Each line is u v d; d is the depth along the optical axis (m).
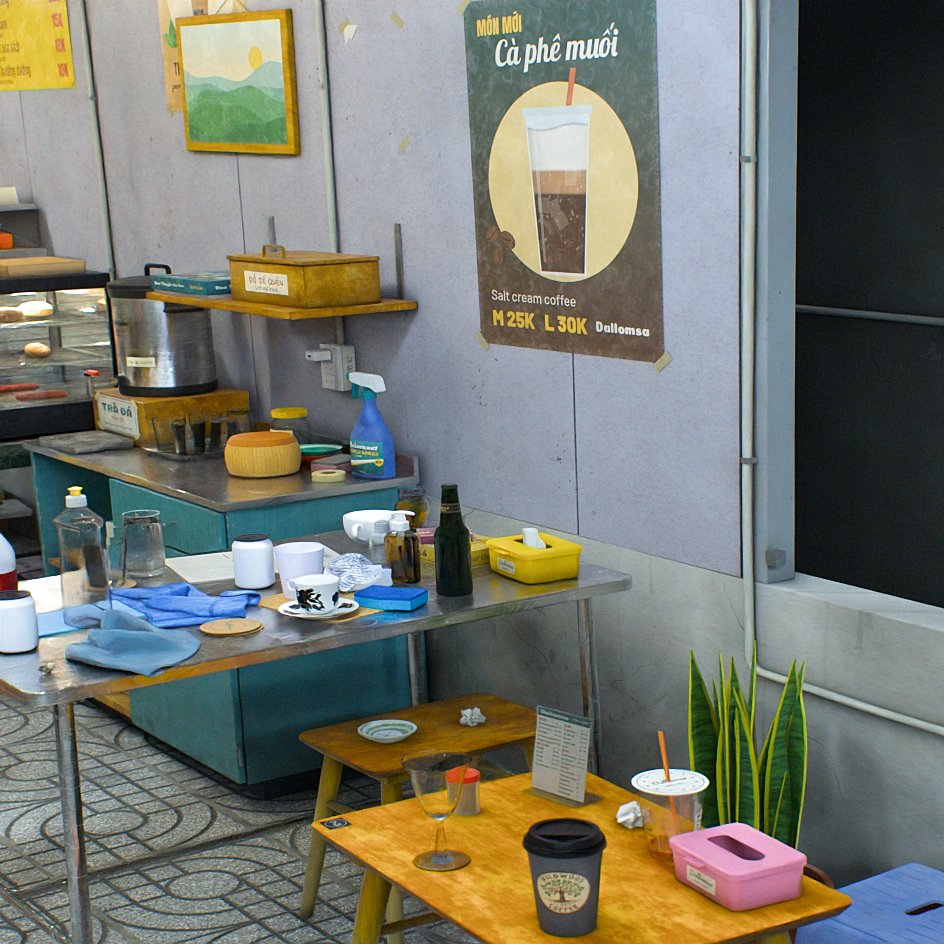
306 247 4.189
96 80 4.895
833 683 3.075
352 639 2.945
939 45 3.816
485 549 3.340
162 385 4.404
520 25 3.404
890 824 3.034
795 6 2.932
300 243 4.207
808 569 4.417
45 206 5.332
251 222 4.372
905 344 4.036
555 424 3.557
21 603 2.858
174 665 2.788
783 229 3.016
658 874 2.474
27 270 4.580
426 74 3.679
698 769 3.042
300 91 4.078
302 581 3.053
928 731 2.924
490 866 2.514
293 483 3.903
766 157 2.969
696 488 3.258
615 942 2.278
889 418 4.115
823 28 4.058
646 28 3.134
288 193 4.207
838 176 4.101
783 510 3.145
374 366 4.052
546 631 3.717
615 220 3.290
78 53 4.949
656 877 2.465
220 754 3.933
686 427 3.248
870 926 2.643
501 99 3.492
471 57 3.545
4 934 3.341
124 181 4.881
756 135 2.977
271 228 4.292
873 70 3.967
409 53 3.712
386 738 3.165
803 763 2.955
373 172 3.904
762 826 3.033
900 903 2.715
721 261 3.095
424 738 3.212
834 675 3.069
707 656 3.324
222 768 3.938
